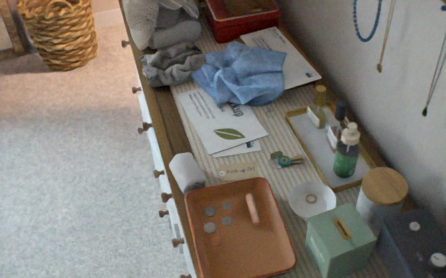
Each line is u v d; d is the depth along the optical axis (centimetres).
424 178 91.4
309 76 115.1
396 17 87.4
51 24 229.1
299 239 89.4
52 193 196.2
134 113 227.8
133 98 235.2
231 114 112.3
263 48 122.3
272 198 92.4
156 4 120.5
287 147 105.3
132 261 173.7
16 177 202.7
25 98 238.3
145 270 171.1
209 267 85.4
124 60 256.7
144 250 176.8
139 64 127.3
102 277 169.5
